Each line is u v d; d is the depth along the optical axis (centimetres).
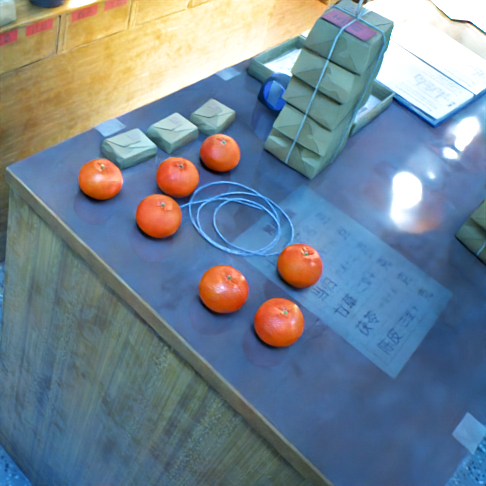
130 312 87.0
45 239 99.0
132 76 190.9
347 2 92.5
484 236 87.9
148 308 81.3
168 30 188.2
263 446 73.1
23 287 112.3
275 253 88.2
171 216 86.6
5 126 168.9
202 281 80.0
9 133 171.7
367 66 86.4
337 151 103.2
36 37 156.1
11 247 110.0
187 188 92.6
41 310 109.9
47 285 104.4
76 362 106.6
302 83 94.7
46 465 140.1
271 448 72.0
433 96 119.8
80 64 172.6
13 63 156.7
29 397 131.3
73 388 111.6
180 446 89.2
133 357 90.8
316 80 91.3
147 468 100.3
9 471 157.8
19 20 150.0
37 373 122.5
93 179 91.2
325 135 94.8
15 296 116.6
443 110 116.3
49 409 124.9
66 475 132.3
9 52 153.6
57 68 167.8
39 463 143.5
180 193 93.0
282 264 82.8
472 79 126.2
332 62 88.9
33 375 124.6
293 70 94.0
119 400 99.2
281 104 110.1
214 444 81.8
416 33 139.1
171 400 86.6
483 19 150.8
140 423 96.5
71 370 109.4
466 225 90.4
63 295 101.2
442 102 118.5
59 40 161.7
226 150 97.1
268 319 75.0
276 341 74.5
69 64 169.8
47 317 109.0
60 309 103.9
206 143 98.9
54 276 101.2
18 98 165.5
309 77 92.0
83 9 160.2
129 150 99.6
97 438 111.7
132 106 200.7
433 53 132.9
